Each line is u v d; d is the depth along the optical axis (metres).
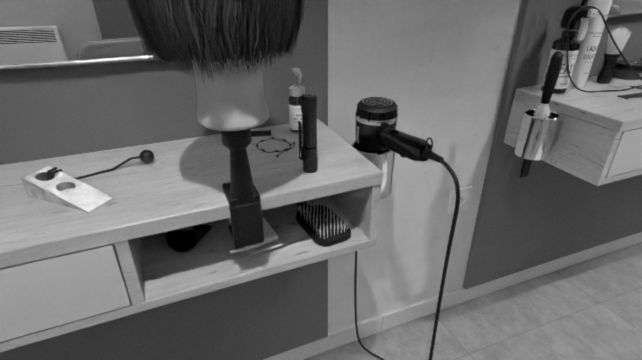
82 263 0.583
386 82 1.017
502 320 1.485
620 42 1.143
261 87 0.539
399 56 1.000
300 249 0.765
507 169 1.307
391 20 0.950
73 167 0.744
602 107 1.009
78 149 0.794
